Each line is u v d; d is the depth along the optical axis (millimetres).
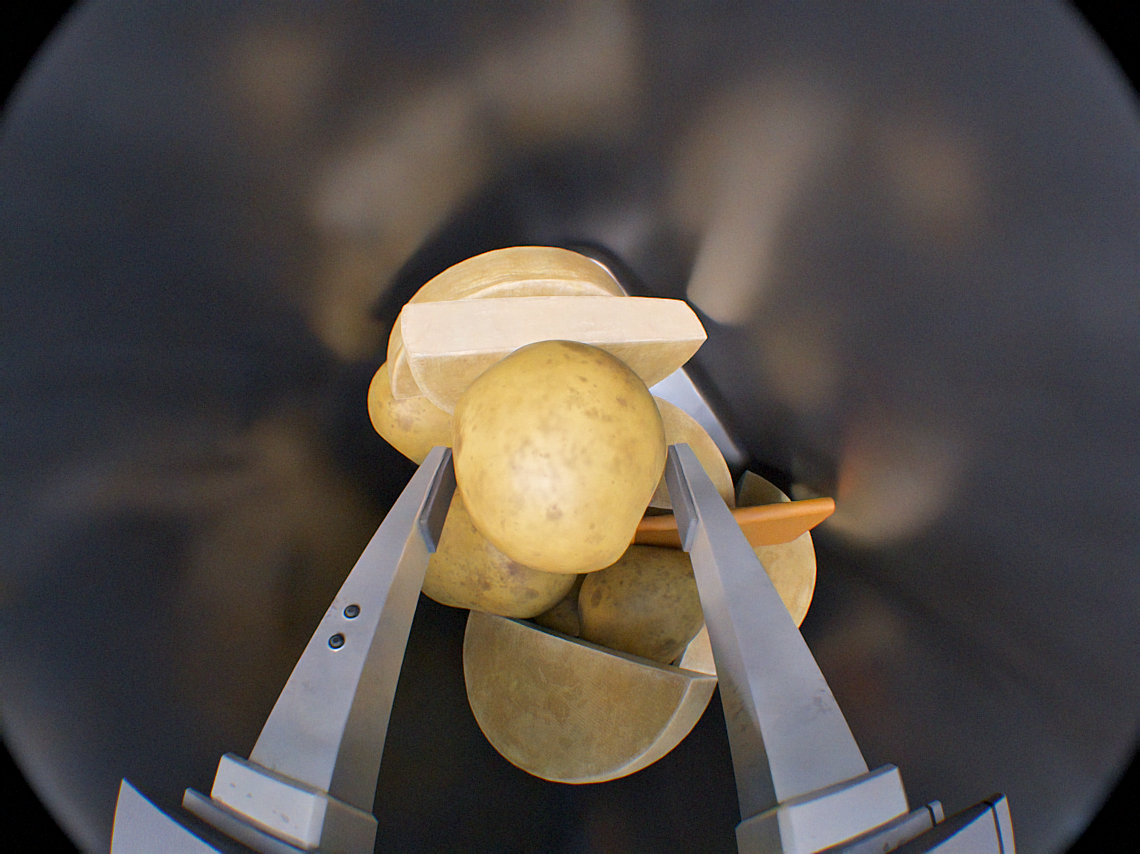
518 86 112
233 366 140
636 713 140
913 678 149
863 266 83
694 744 219
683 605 189
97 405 78
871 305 89
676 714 131
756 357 182
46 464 57
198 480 132
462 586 197
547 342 123
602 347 185
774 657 66
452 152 129
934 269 62
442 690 185
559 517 102
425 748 148
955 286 59
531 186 187
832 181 73
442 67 89
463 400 122
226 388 144
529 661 183
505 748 164
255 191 82
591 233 258
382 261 163
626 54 92
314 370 201
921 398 89
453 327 165
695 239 157
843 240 83
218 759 70
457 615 240
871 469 139
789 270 114
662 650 188
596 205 213
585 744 144
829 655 212
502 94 114
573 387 108
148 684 66
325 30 54
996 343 55
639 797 199
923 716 128
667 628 185
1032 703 66
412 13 64
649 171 147
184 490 123
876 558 180
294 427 203
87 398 73
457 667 207
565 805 182
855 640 204
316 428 223
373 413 230
